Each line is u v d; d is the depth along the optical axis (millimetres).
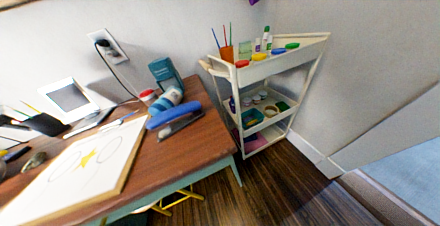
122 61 425
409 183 511
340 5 323
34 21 283
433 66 223
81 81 412
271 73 334
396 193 498
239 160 846
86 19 323
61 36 322
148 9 367
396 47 260
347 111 423
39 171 250
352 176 591
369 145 381
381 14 261
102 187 170
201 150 193
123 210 208
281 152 814
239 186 705
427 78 236
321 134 580
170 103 293
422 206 445
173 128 249
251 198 639
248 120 627
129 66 449
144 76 497
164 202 724
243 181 723
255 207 601
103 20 339
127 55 424
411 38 236
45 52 327
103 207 150
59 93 350
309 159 724
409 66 253
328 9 353
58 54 342
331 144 545
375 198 501
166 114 217
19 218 156
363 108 371
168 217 652
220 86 708
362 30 303
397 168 568
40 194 186
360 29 305
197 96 365
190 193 583
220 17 468
